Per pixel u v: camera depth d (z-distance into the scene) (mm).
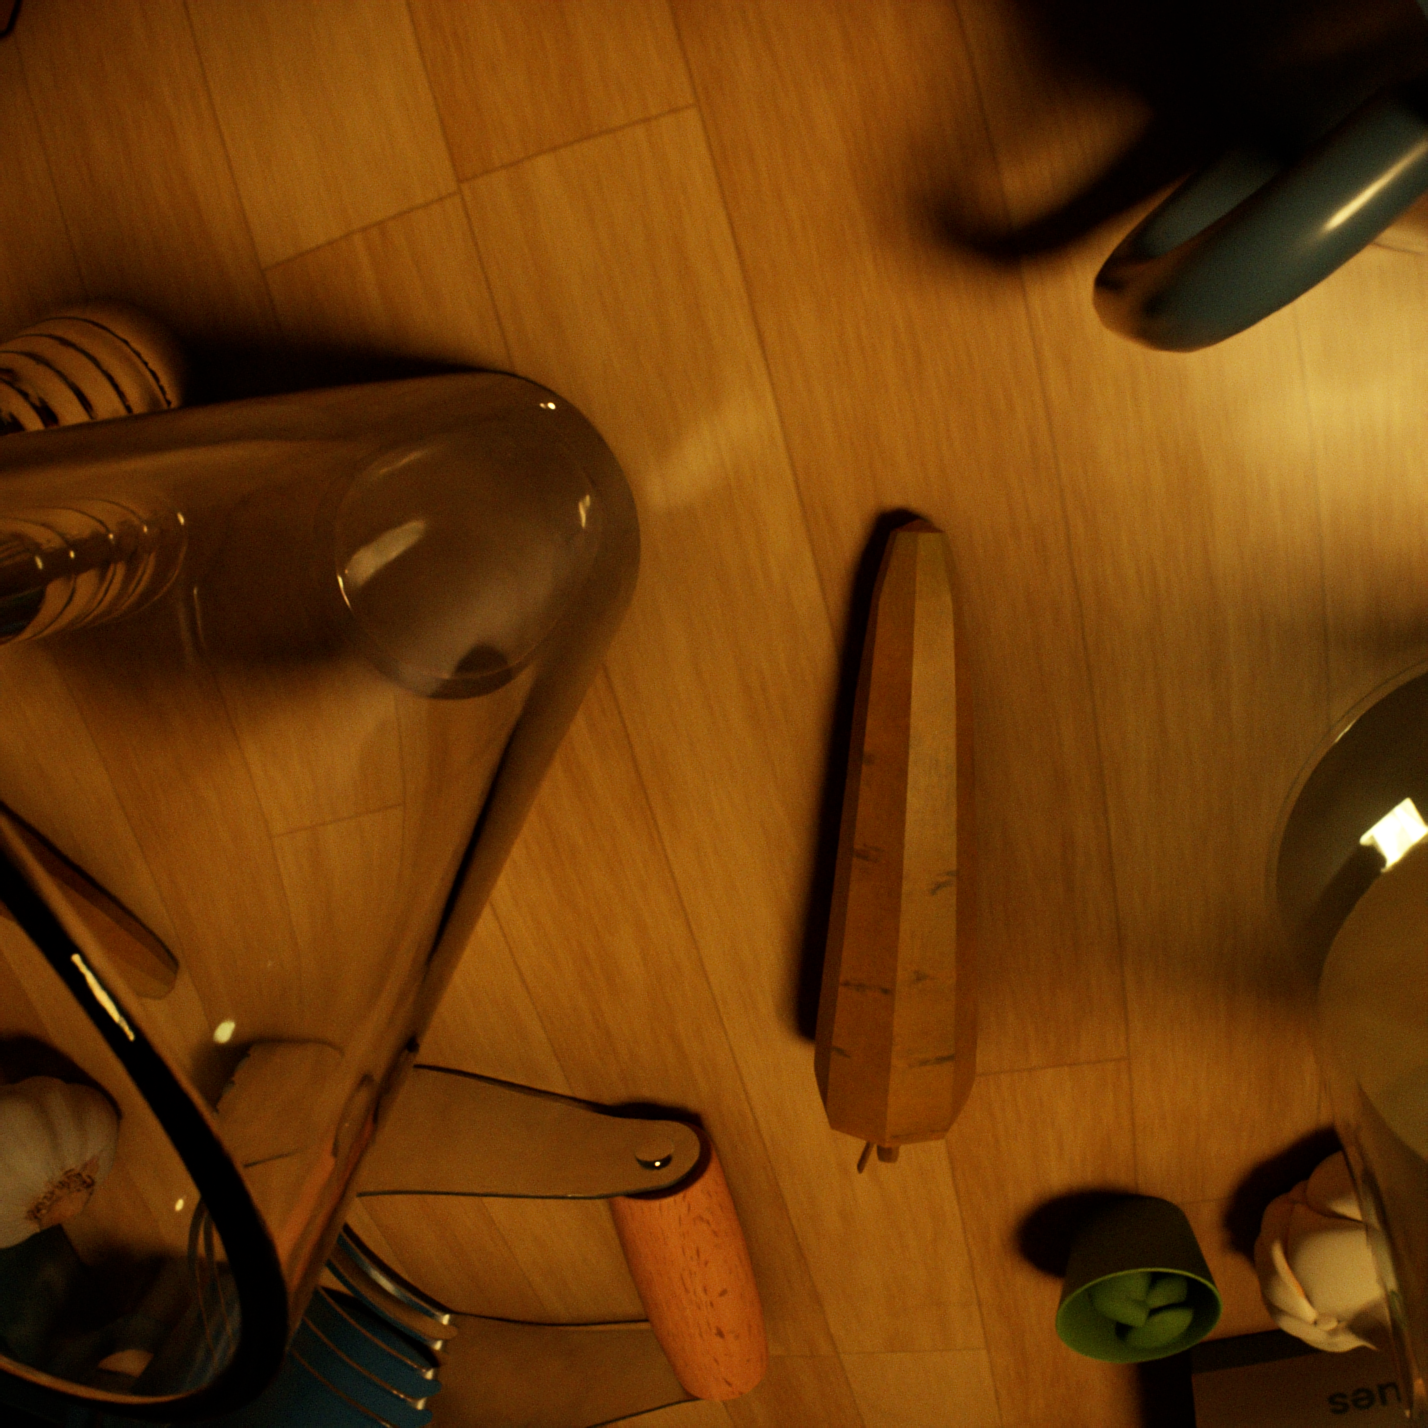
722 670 201
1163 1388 274
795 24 151
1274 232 85
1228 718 187
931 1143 244
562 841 225
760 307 172
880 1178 252
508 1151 239
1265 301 90
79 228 185
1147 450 170
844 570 189
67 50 168
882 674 178
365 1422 287
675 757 211
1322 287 152
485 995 248
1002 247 160
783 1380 299
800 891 219
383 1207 296
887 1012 193
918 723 177
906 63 150
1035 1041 225
